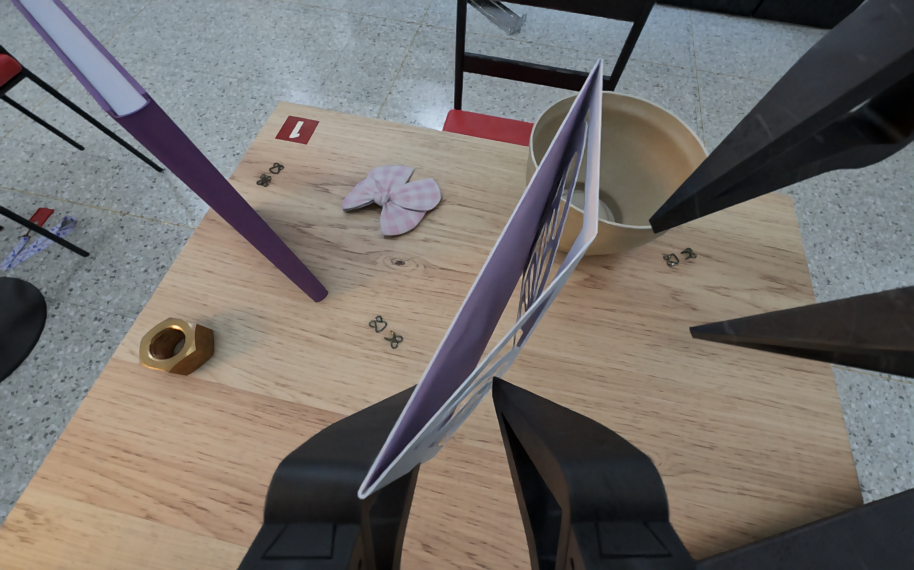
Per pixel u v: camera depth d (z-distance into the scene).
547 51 1.701
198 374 0.301
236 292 0.334
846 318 0.075
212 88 1.519
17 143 1.354
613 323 0.332
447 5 1.843
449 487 0.271
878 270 1.228
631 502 0.062
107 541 0.250
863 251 1.260
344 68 1.602
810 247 1.260
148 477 0.268
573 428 0.082
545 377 0.309
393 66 1.618
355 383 0.302
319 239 0.362
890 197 1.372
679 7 1.901
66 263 1.145
